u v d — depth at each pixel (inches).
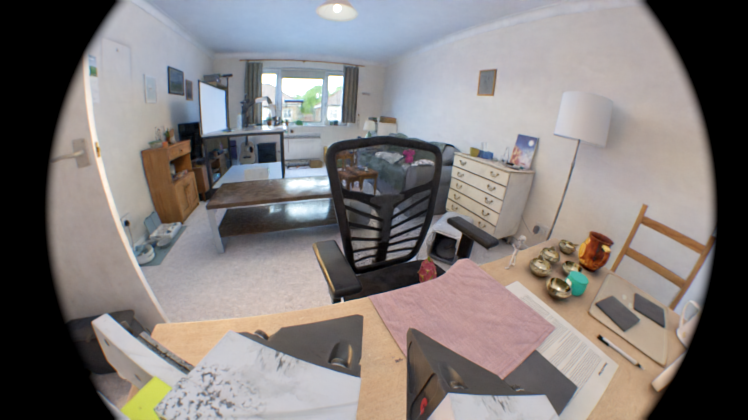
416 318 14.85
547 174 67.34
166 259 54.21
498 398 2.07
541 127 66.67
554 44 53.67
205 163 96.38
